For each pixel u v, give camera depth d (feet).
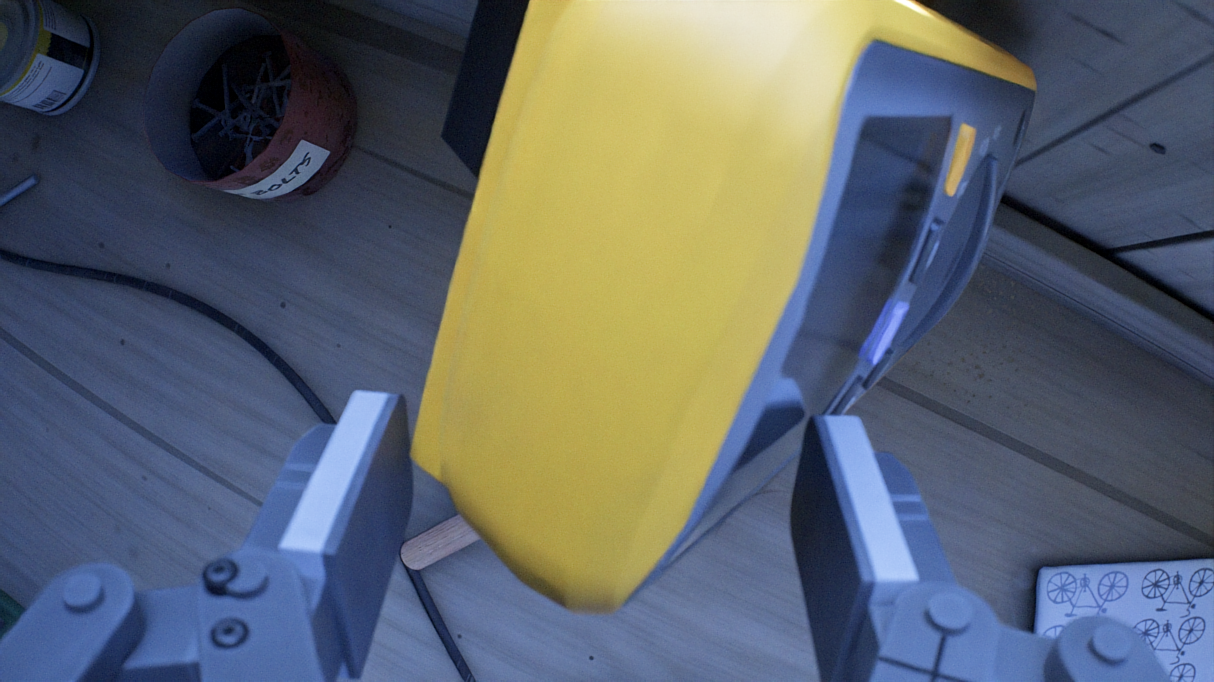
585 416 0.305
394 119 1.565
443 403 0.374
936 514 1.473
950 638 0.277
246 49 1.461
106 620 0.258
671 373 0.285
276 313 1.600
